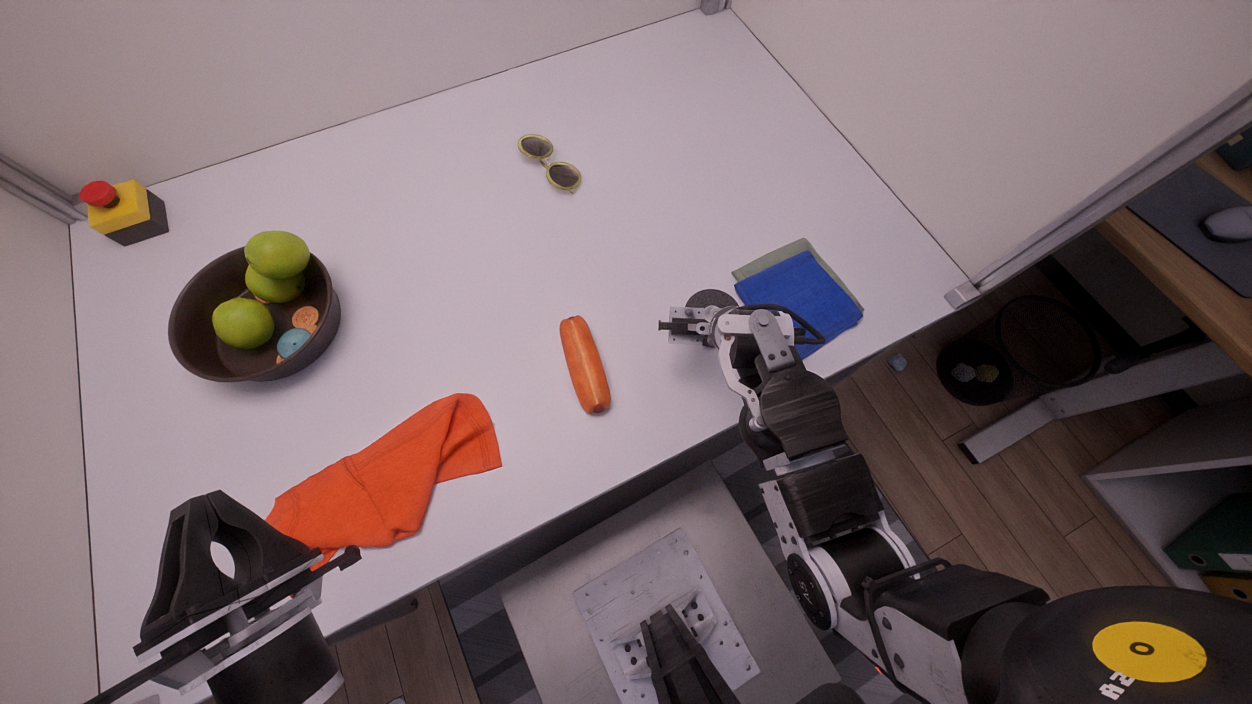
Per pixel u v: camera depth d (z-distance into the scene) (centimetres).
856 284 72.4
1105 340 151.5
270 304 69.6
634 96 87.0
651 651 58.0
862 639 32.0
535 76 88.7
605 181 79.4
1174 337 81.0
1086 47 49.4
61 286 68.7
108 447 61.5
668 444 62.7
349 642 117.2
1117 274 142.3
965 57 60.4
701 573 80.2
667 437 63.0
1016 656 18.9
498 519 58.8
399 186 78.4
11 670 45.6
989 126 61.3
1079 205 53.3
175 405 63.8
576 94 87.0
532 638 77.1
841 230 76.2
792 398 38.2
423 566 56.7
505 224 75.8
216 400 64.1
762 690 74.8
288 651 27.8
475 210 76.7
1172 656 15.8
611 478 60.9
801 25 82.2
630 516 84.5
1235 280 74.1
